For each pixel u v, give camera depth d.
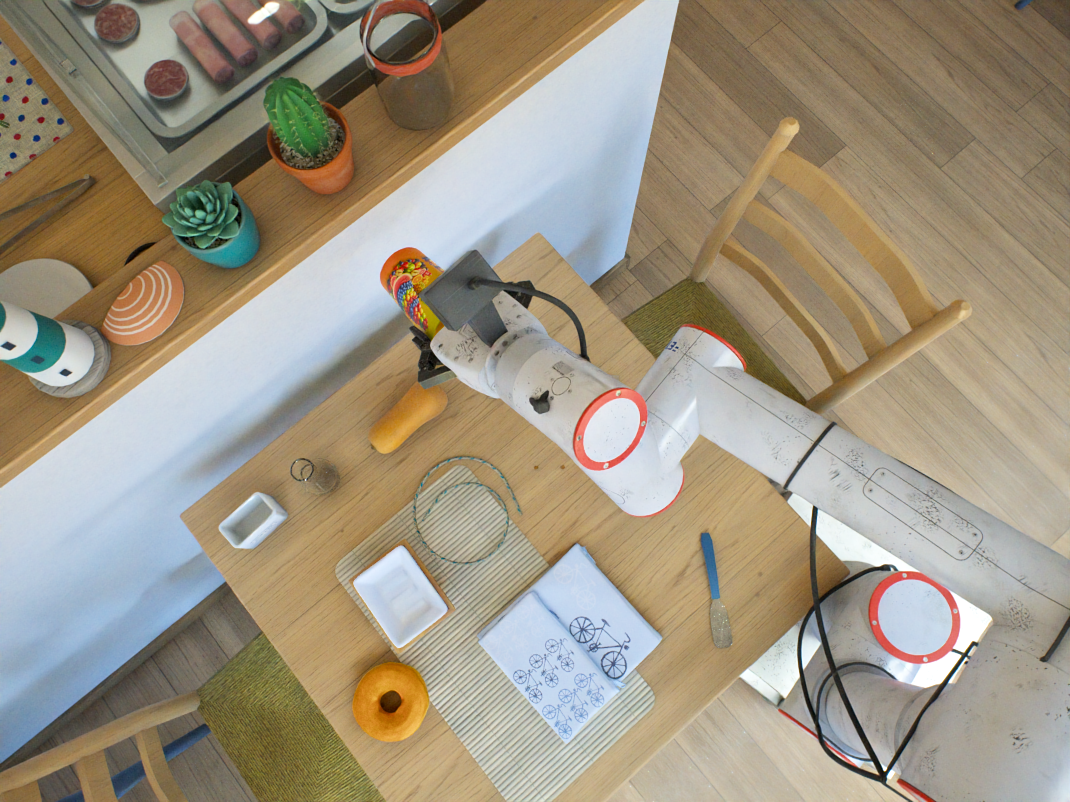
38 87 1.121
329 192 0.907
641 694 1.075
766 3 2.170
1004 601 0.646
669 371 0.758
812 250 1.212
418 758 1.065
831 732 0.946
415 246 1.114
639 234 2.025
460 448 1.158
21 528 0.986
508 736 1.066
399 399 1.177
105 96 0.972
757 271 1.350
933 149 2.063
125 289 0.884
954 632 0.998
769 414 0.724
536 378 0.699
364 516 1.139
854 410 1.912
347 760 1.338
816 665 1.031
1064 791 0.571
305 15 1.004
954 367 1.932
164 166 0.950
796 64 2.126
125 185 1.086
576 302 1.206
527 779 1.054
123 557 1.279
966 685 0.638
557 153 1.196
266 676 1.369
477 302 0.725
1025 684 0.602
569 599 1.095
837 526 1.238
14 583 1.091
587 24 0.959
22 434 0.856
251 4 0.986
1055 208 2.020
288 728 1.352
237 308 0.909
